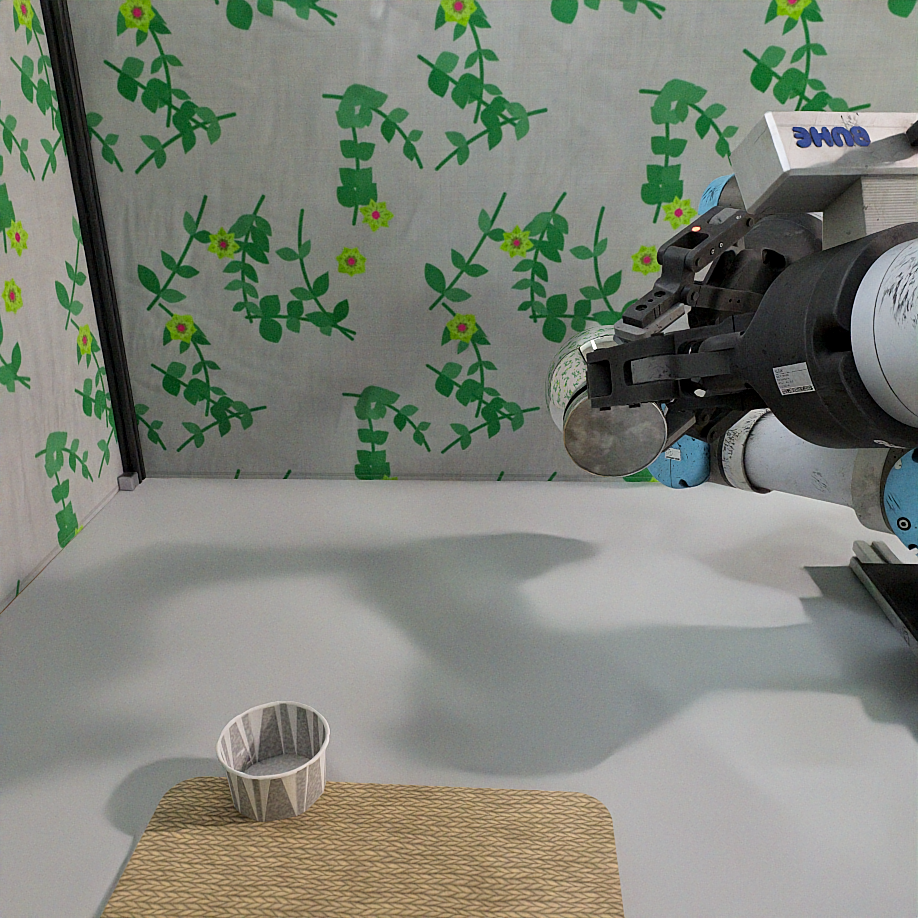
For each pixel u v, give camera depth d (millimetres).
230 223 974
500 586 847
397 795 589
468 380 1031
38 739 652
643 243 960
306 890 519
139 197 968
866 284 275
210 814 576
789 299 300
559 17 877
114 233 985
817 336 286
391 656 743
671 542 926
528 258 972
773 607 806
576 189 941
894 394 270
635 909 509
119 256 995
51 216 903
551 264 974
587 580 855
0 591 815
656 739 643
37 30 874
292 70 909
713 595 827
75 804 591
